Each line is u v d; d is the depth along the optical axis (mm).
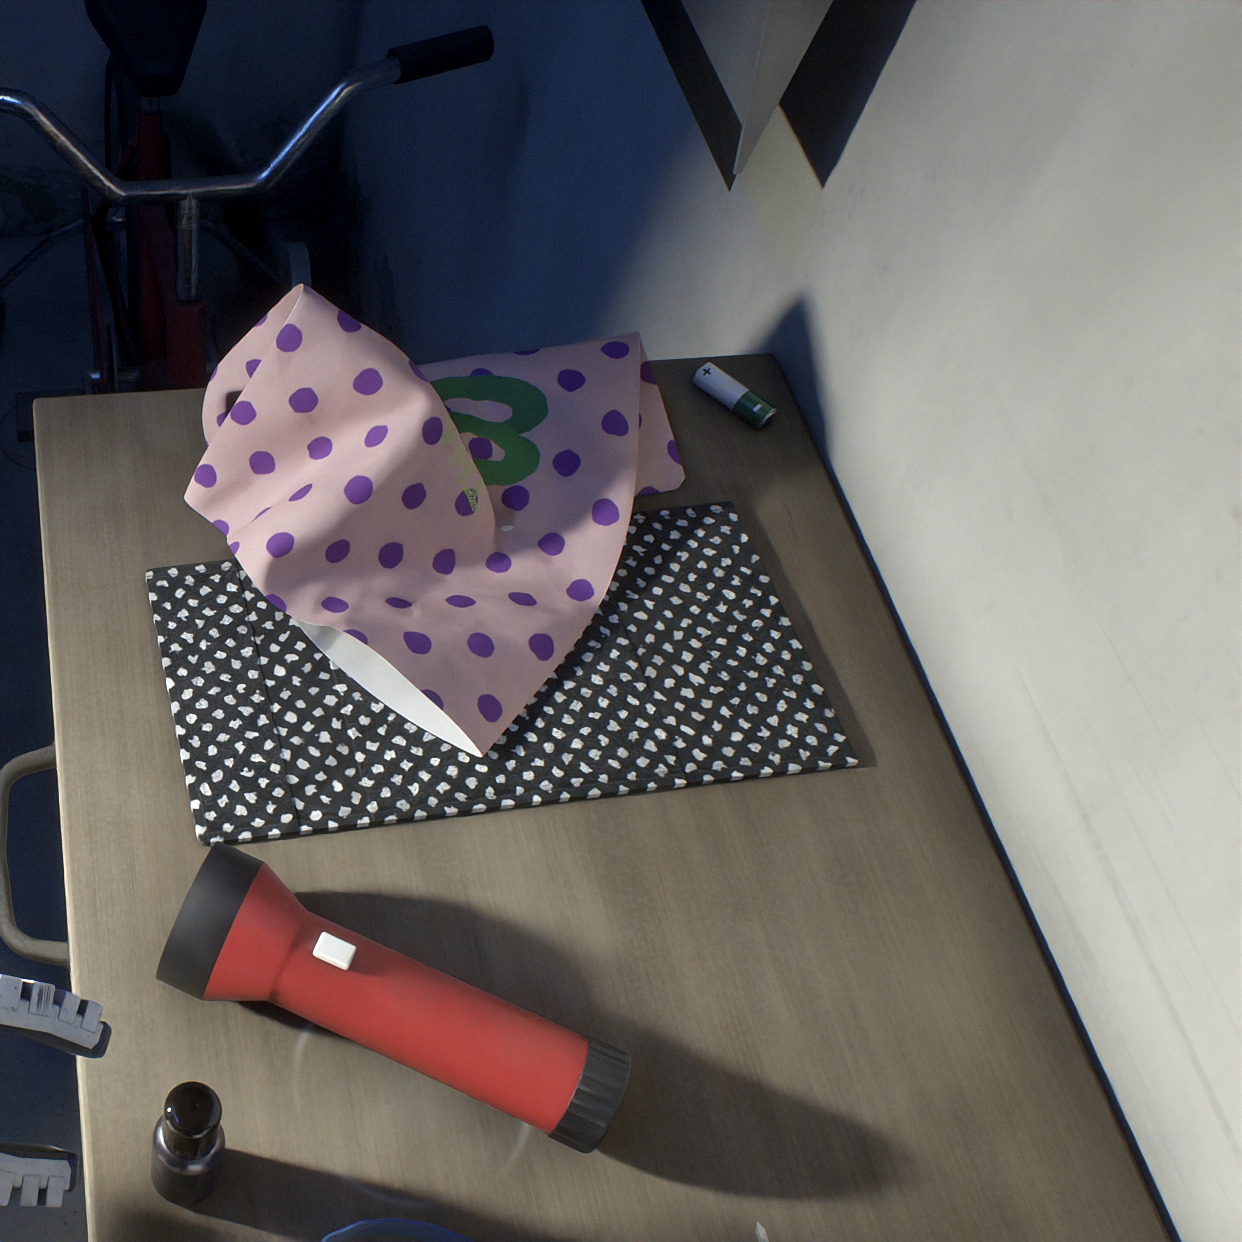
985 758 737
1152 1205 633
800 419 878
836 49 828
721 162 835
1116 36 620
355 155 1992
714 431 874
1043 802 696
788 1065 669
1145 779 630
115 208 1894
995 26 695
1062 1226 629
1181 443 599
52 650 802
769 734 757
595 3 1159
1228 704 584
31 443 1966
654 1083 666
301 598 785
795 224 884
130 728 773
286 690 778
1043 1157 644
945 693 766
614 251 1153
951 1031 675
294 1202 642
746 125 794
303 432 799
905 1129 652
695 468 859
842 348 842
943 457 755
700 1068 669
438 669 756
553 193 1274
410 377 772
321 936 647
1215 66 570
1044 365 676
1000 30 691
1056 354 668
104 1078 673
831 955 696
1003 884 714
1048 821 693
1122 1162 642
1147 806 630
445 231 1600
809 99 859
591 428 827
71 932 713
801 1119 656
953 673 758
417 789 745
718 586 808
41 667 1772
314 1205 641
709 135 847
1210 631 590
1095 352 644
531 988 691
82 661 797
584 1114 621
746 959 696
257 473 824
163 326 1725
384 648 755
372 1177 646
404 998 639
